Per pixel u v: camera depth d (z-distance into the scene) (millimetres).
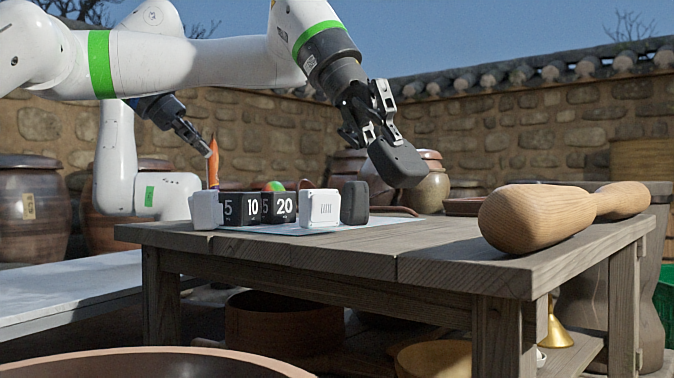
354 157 4160
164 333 1035
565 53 3710
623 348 1160
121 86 876
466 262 538
